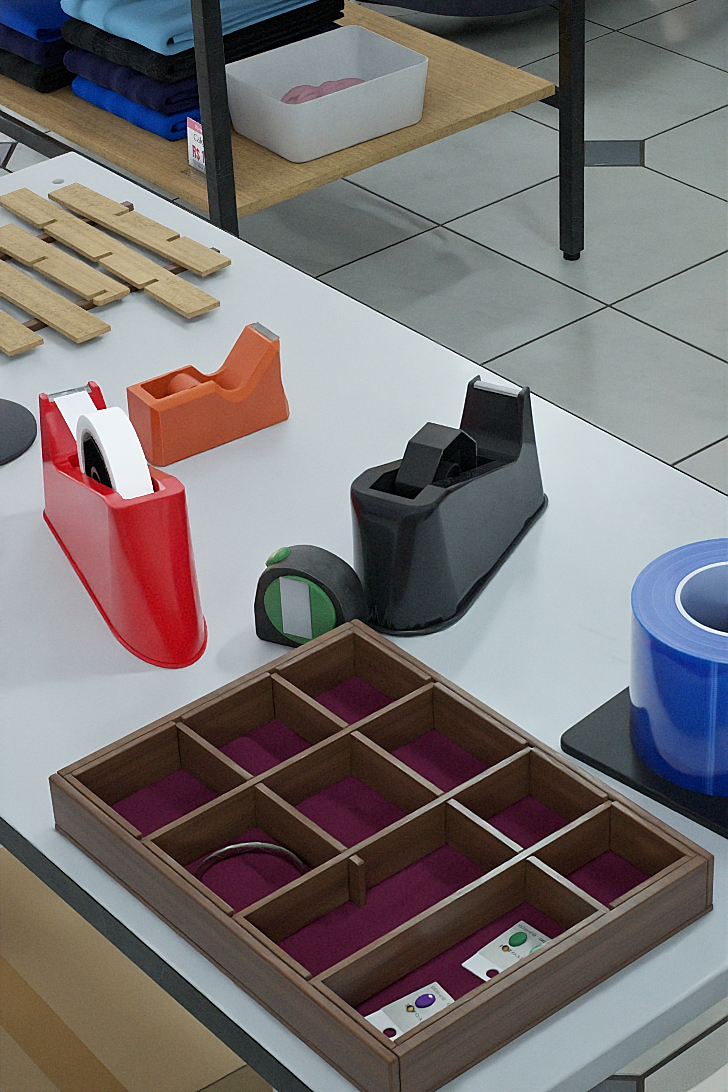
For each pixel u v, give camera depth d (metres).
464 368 1.977
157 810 1.522
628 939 1.384
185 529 1.642
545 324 3.805
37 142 3.809
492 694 1.614
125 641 1.677
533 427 1.769
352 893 1.439
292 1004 1.349
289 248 4.066
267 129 3.641
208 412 1.874
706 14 4.831
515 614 1.689
